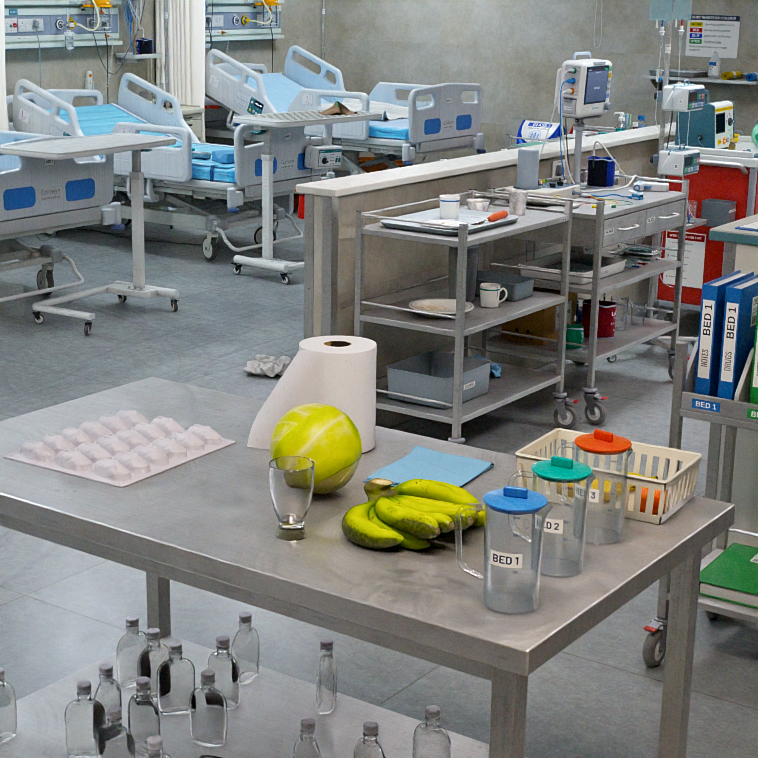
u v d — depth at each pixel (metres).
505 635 2.119
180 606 4.273
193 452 2.889
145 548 2.468
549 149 6.724
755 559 4.055
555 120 11.747
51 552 4.649
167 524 2.518
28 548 4.678
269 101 10.941
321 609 2.274
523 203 5.747
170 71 11.149
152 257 9.428
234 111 11.120
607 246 5.976
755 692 3.823
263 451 2.910
